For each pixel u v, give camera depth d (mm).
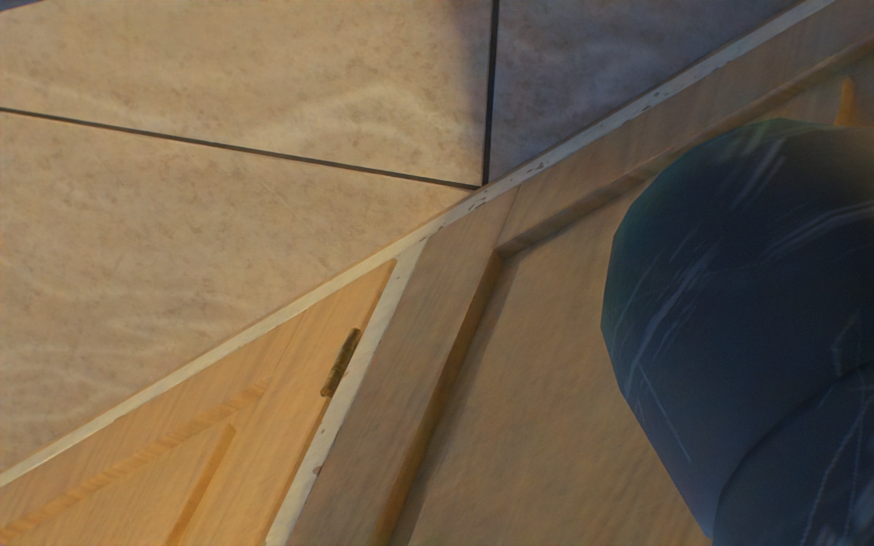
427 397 1034
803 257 95
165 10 1303
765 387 94
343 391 1115
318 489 1035
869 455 91
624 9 1236
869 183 98
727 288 96
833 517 91
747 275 96
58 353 1453
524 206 1144
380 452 1021
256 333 1273
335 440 1068
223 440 1184
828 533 91
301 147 1330
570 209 1105
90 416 1474
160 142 1351
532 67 1268
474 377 1040
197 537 1089
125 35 1318
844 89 999
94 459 1289
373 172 1329
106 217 1389
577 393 938
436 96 1292
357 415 1074
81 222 1395
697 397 96
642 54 1248
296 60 1300
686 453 97
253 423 1160
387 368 1095
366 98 1303
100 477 1265
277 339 1239
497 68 1273
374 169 1328
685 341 97
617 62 1254
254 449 1130
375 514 972
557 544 847
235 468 1127
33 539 1257
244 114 1327
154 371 1442
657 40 1241
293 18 1287
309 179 1340
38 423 1487
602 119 1268
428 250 1187
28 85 1352
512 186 1182
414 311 1131
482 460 948
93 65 1334
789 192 97
